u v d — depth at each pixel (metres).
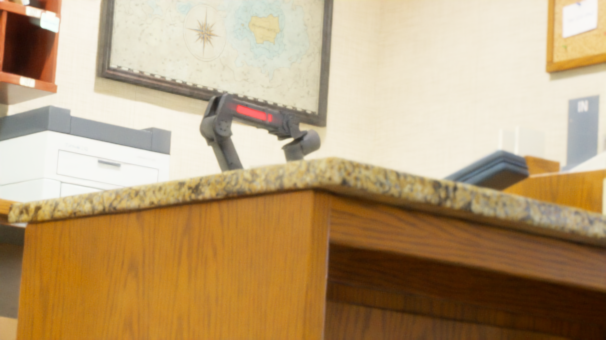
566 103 4.326
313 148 4.566
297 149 4.532
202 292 1.939
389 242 1.847
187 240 1.985
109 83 4.488
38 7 4.209
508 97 4.521
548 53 4.383
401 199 1.804
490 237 1.938
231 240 1.902
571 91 4.317
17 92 4.117
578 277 2.017
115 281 2.121
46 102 4.370
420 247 1.873
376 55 5.051
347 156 4.947
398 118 4.920
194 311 1.948
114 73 4.462
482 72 4.627
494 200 1.869
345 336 2.167
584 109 4.261
